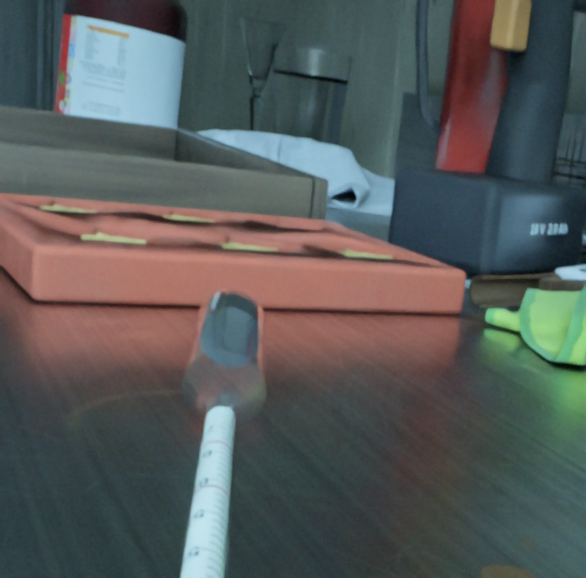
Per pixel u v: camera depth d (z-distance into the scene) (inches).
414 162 45.94
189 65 80.93
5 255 16.41
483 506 9.71
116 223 17.92
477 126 32.06
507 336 17.67
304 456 10.32
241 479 9.47
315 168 36.46
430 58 46.17
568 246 26.43
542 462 11.26
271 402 11.93
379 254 19.47
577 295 18.33
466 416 12.56
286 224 21.94
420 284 18.19
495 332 17.85
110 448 9.74
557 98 25.48
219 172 22.44
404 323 17.44
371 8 51.32
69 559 7.46
